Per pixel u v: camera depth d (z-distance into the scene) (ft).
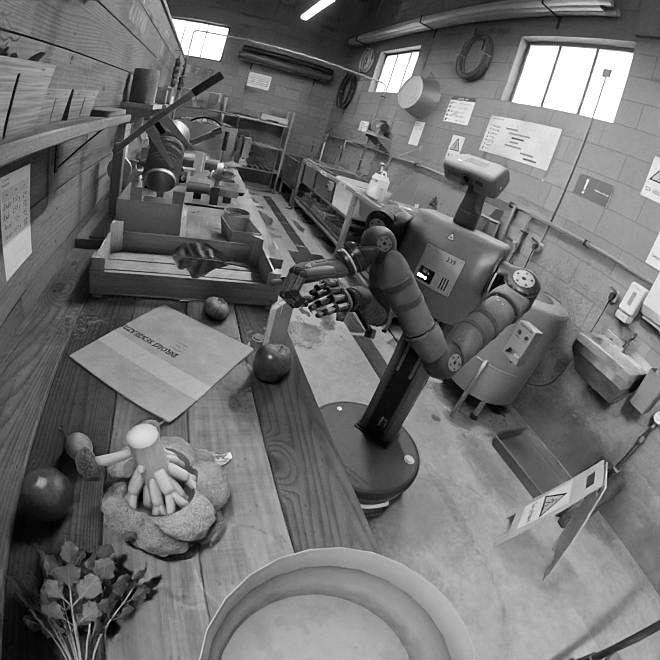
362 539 1.629
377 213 3.472
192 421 1.971
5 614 0.761
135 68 3.971
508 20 7.968
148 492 1.219
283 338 2.769
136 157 6.521
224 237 4.380
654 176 5.033
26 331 2.071
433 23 10.667
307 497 1.769
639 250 5.529
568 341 7.097
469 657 0.859
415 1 12.368
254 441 1.990
